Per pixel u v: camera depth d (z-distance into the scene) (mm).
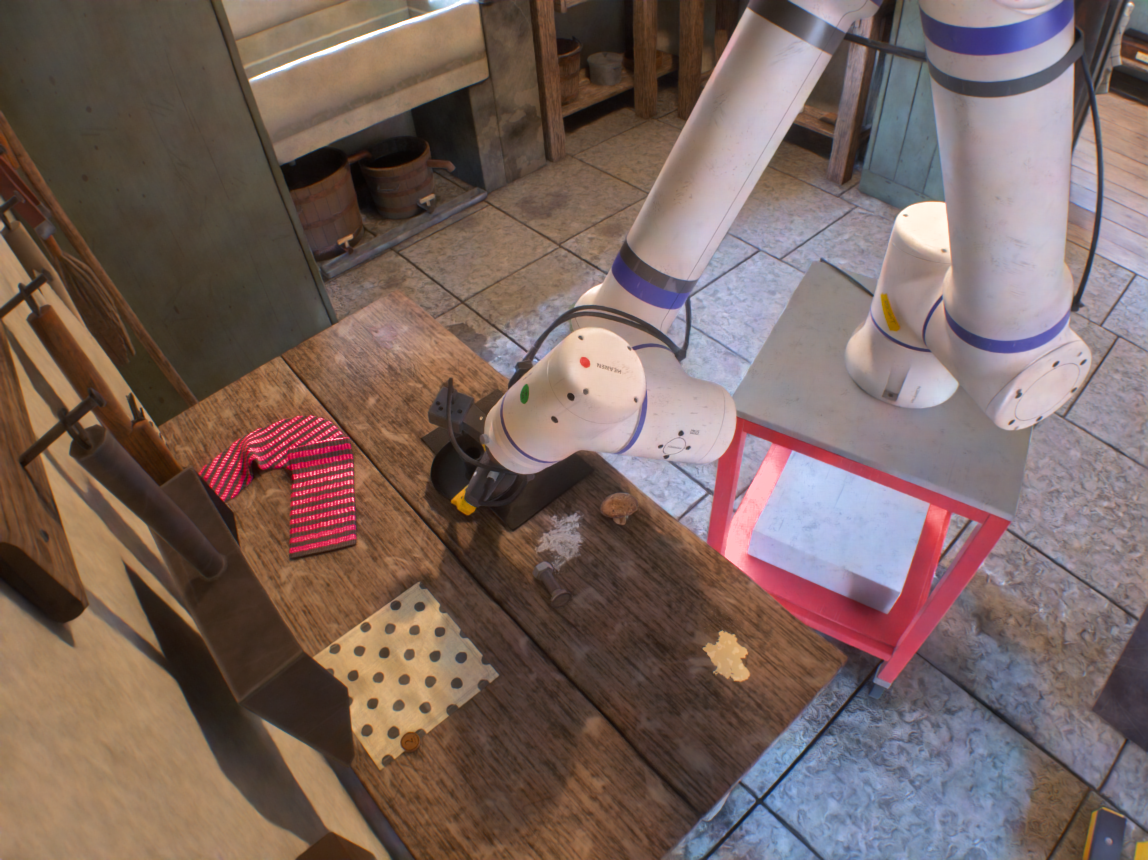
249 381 1147
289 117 2259
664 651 798
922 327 971
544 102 3011
